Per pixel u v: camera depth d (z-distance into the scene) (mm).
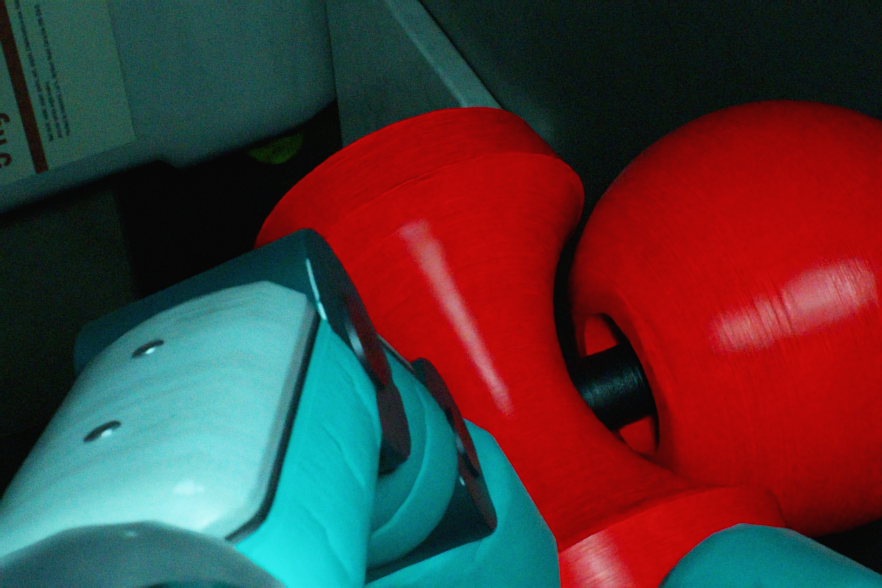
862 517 249
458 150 245
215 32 505
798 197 237
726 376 236
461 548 171
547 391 244
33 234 737
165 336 120
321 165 248
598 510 225
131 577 83
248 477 95
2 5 474
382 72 485
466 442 172
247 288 127
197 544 86
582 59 379
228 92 522
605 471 233
